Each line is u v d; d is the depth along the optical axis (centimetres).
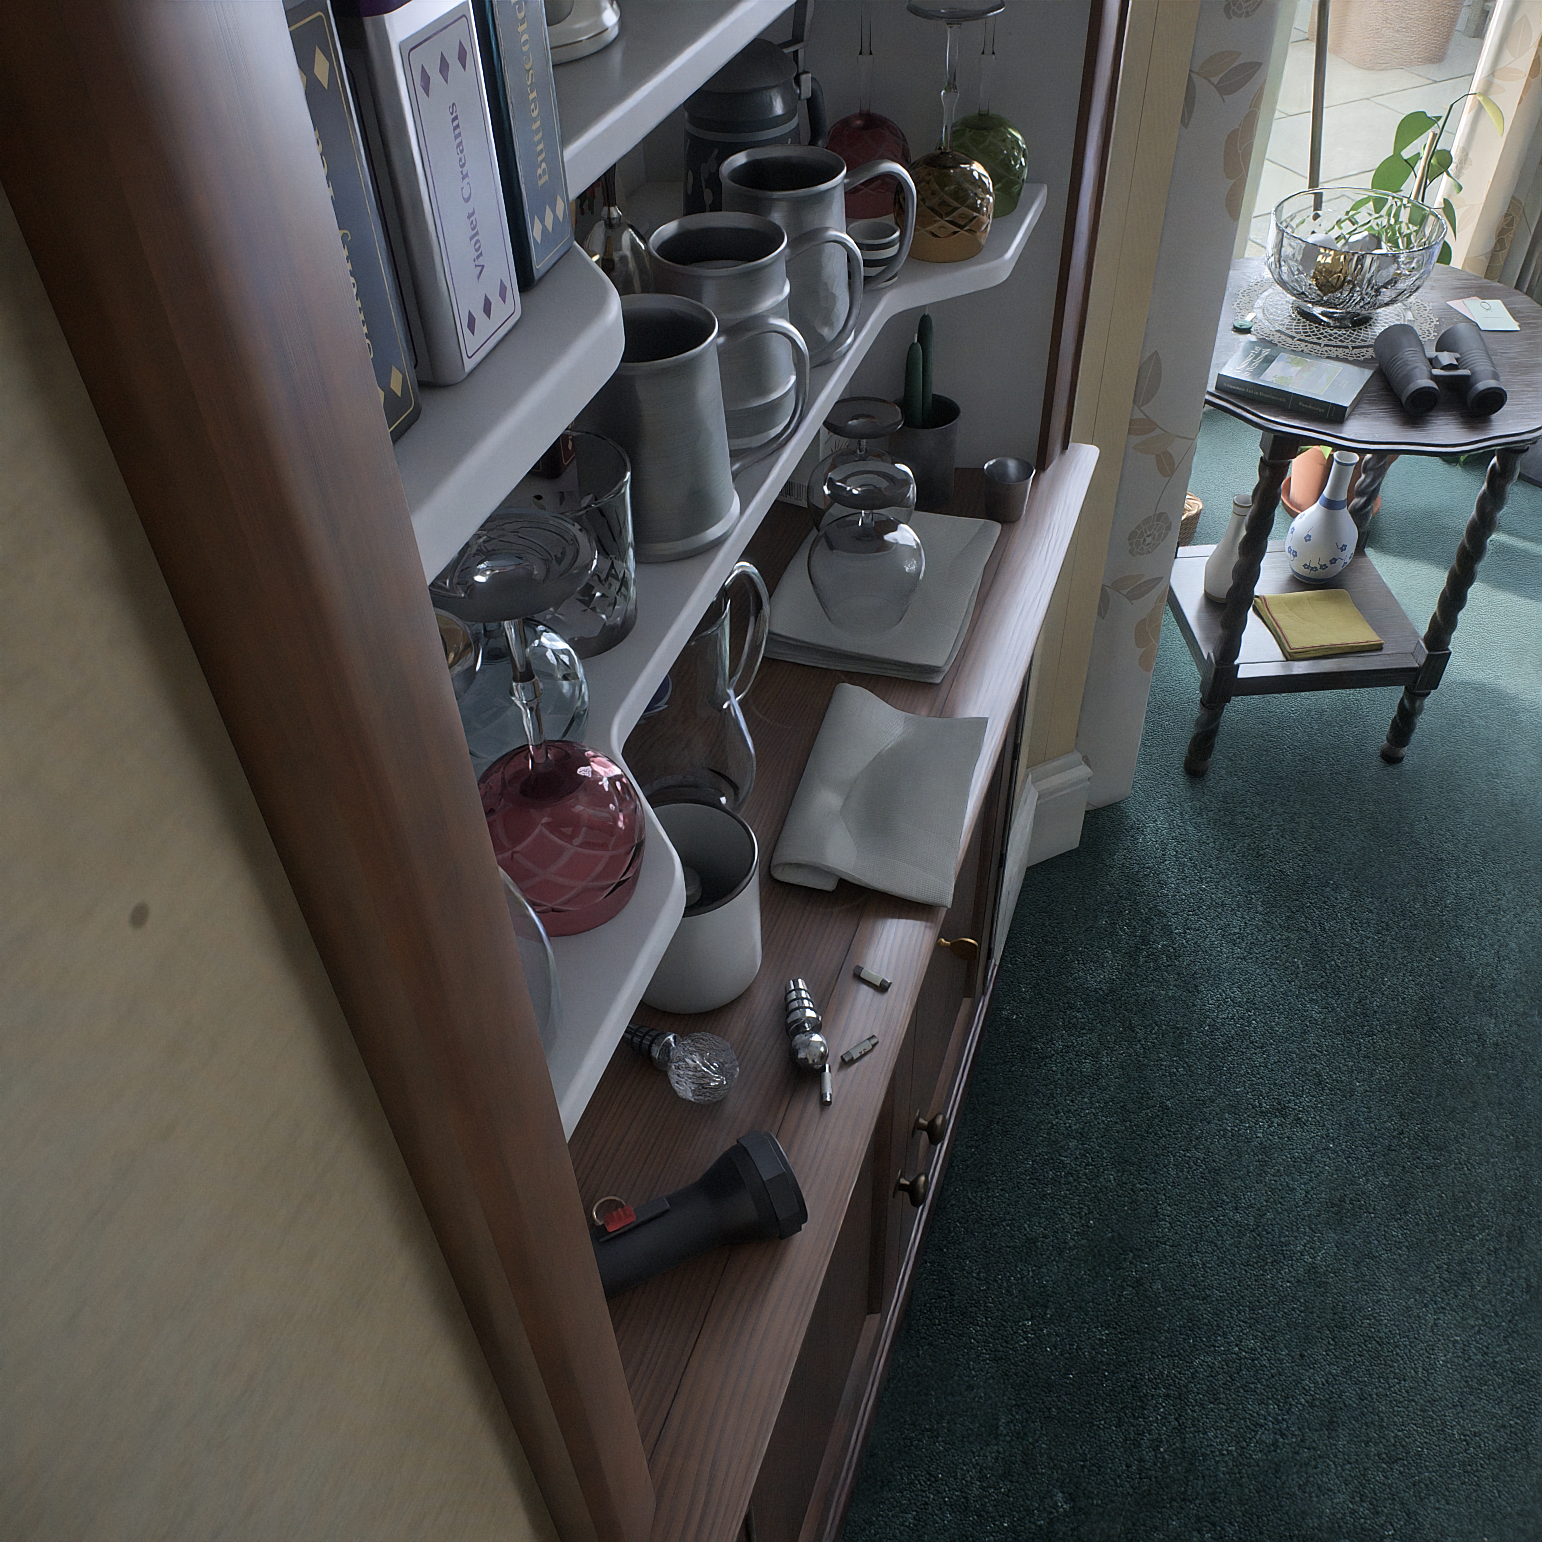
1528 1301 155.4
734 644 112.6
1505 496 183.2
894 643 109.3
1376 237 185.3
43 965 21.7
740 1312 72.1
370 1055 31.6
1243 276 199.4
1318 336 185.2
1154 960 191.9
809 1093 81.6
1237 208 152.2
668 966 82.3
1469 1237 161.1
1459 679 232.6
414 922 28.1
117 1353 25.5
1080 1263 160.4
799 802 96.2
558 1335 42.5
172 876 24.2
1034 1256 161.2
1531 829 207.3
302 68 28.4
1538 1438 144.8
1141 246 143.8
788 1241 74.9
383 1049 31.2
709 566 74.6
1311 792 214.5
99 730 21.7
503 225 37.3
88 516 20.6
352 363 23.9
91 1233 24.1
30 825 20.8
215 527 21.1
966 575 115.0
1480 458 281.8
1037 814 197.7
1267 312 191.0
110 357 19.4
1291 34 252.7
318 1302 32.4
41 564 19.9
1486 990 186.3
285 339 21.5
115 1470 26.2
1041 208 110.9
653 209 110.3
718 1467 66.6
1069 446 133.0
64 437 19.9
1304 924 195.6
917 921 90.8
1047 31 104.1
